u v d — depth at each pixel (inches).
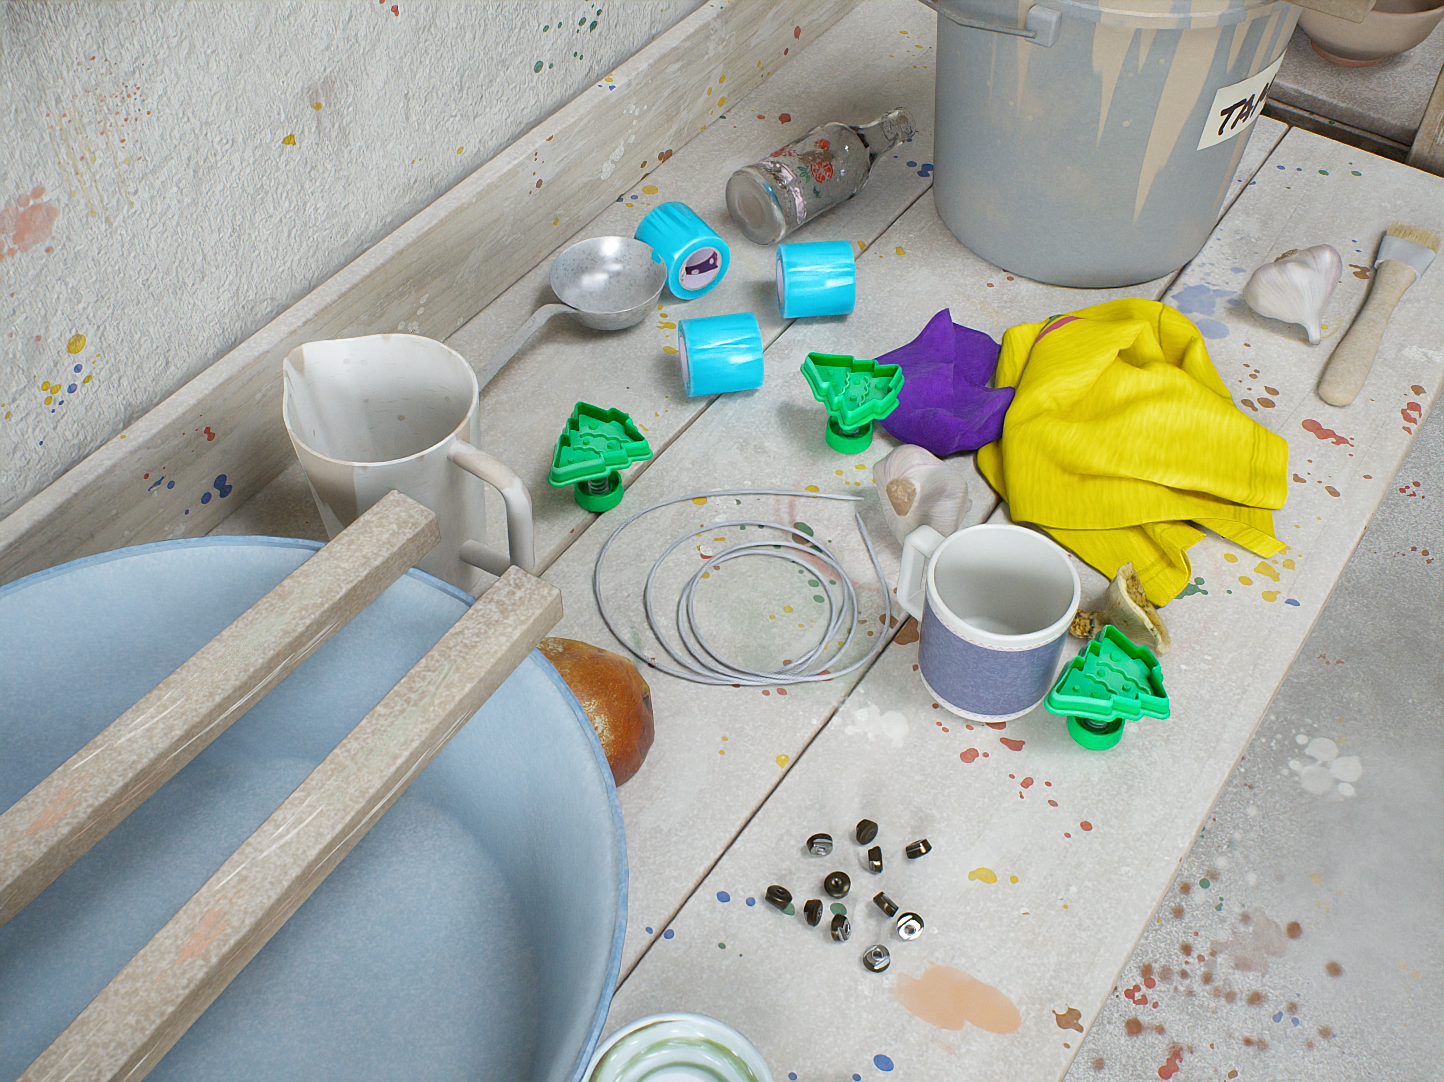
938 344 42.15
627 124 46.08
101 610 30.76
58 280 32.59
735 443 40.58
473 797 31.81
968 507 38.62
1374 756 64.15
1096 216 42.65
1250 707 35.04
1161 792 33.51
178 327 36.12
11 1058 29.12
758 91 51.75
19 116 30.05
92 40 30.70
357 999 29.99
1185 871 60.50
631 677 33.31
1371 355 42.43
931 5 40.56
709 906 31.62
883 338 43.41
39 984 30.13
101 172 32.31
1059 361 40.39
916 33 54.31
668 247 43.20
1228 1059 55.41
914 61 53.08
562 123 43.47
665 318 43.91
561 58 44.08
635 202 47.57
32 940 30.75
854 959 30.86
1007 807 33.24
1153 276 44.95
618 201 47.59
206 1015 29.74
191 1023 23.95
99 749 26.38
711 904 31.65
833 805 33.24
